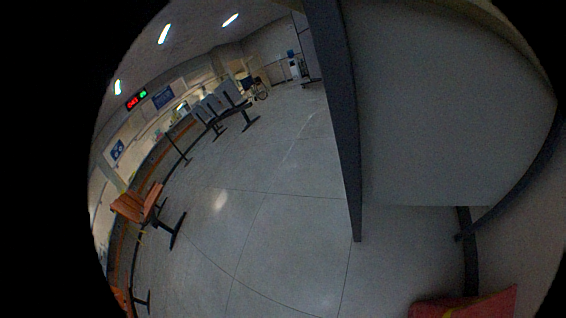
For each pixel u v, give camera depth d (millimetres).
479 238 321
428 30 57
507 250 148
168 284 434
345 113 146
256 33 2823
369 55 108
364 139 210
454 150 173
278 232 687
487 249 254
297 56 3884
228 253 640
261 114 2149
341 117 151
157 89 1077
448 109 127
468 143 151
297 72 4232
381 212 651
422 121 157
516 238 122
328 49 89
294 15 1215
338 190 784
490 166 158
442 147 178
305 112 1640
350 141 177
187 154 2553
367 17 68
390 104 153
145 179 1300
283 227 702
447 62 79
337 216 687
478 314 72
